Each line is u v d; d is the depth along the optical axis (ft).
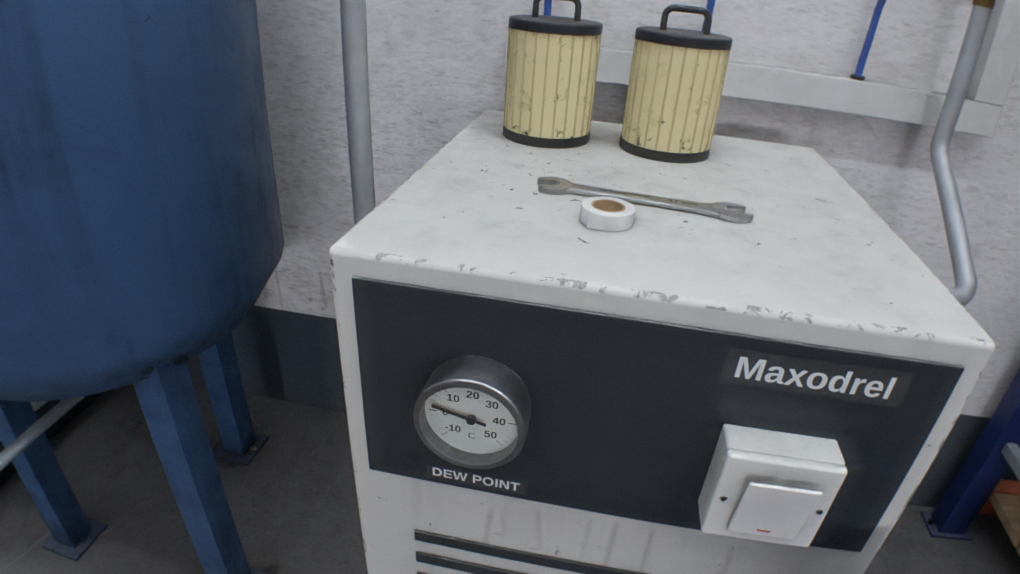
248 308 2.616
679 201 1.760
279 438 4.201
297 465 3.992
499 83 3.109
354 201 2.149
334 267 1.392
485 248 1.423
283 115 3.412
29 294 1.739
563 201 1.748
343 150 3.454
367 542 1.897
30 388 1.943
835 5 2.640
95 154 1.703
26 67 1.477
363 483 1.753
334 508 3.701
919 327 1.226
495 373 1.380
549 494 1.613
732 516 1.383
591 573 1.752
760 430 1.372
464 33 3.016
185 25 1.819
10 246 1.650
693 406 1.384
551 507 1.656
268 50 3.236
